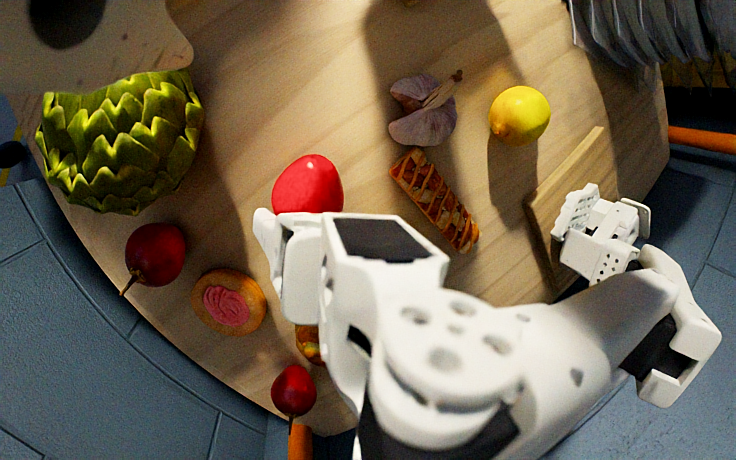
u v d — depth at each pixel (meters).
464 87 0.190
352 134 0.189
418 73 0.180
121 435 0.158
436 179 0.199
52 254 0.188
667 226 0.242
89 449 0.105
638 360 0.068
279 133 0.177
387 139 0.195
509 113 0.164
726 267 0.122
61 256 0.205
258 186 0.188
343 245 0.063
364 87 0.177
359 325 0.056
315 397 0.227
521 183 0.233
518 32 0.177
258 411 0.433
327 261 0.069
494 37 0.177
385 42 0.167
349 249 0.060
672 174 0.280
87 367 0.173
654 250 0.115
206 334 0.225
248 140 0.174
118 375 0.216
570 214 0.222
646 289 0.055
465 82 0.188
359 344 0.068
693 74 0.222
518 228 0.252
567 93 0.207
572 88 0.206
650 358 0.063
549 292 0.306
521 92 0.160
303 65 0.163
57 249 0.201
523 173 0.230
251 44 0.148
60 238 0.212
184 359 0.360
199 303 0.194
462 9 0.164
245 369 0.250
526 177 0.232
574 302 0.059
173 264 0.151
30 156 0.379
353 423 0.327
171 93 0.096
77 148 0.065
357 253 0.058
